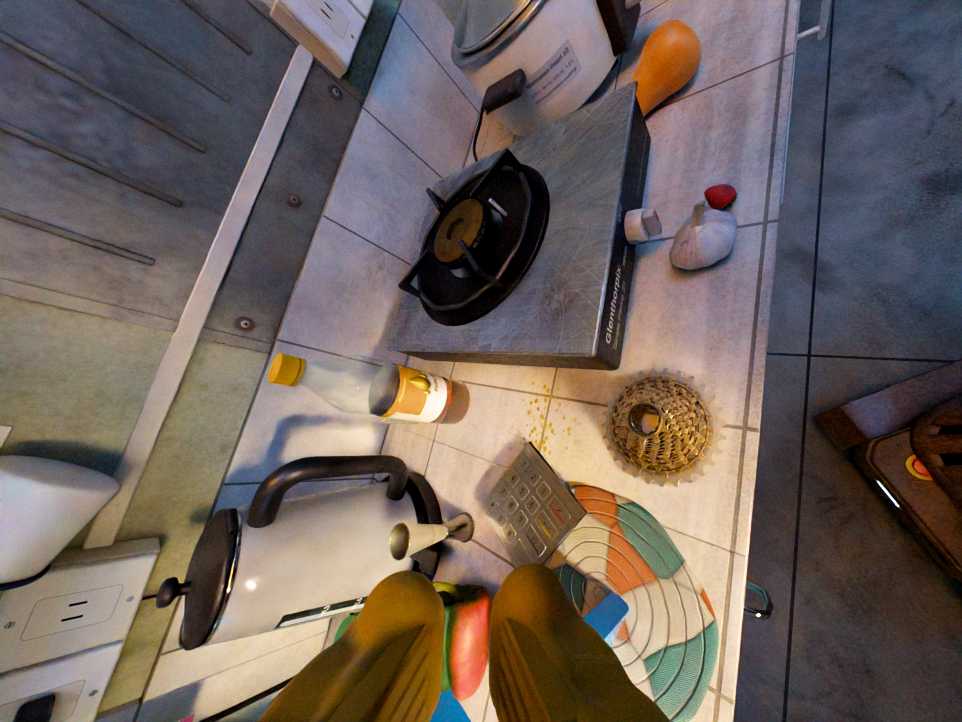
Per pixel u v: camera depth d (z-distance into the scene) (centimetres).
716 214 28.5
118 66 32.0
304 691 5.7
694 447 26.9
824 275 90.3
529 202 34.2
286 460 45.3
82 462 32.3
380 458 38.3
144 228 34.0
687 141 36.8
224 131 38.3
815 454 81.5
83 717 30.8
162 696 37.2
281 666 46.6
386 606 7.2
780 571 79.5
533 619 7.3
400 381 37.2
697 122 36.7
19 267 28.6
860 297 84.5
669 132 38.6
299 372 30.5
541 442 37.4
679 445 26.6
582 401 35.7
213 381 39.5
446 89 61.8
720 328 29.4
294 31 41.9
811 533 78.1
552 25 37.8
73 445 31.8
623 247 31.6
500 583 35.7
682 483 27.9
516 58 40.1
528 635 6.9
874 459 61.9
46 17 28.7
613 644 27.4
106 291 32.4
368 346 53.3
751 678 77.5
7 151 27.8
